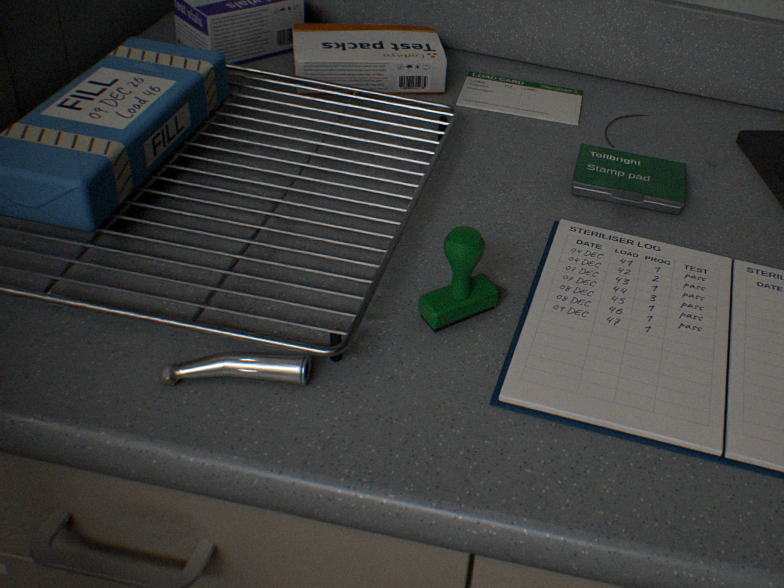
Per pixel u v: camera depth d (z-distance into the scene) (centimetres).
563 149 84.3
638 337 62.6
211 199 70.1
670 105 95.2
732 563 49.3
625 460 54.3
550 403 56.3
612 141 86.9
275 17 89.3
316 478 50.2
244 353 55.2
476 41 98.1
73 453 50.8
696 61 95.6
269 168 74.8
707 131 91.4
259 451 51.1
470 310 62.0
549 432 55.3
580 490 52.0
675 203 76.7
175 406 52.9
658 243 72.4
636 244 71.9
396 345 59.7
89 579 63.2
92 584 63.5
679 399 58.2
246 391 54.6
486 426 55.0
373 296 63.4
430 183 76.3
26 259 61.5
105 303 59.1
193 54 74.6
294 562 58.1
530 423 55.7
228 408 53.3
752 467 55.0
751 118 95.3
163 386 54.0
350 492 50.0
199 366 54.3
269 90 80.3
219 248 65.3
